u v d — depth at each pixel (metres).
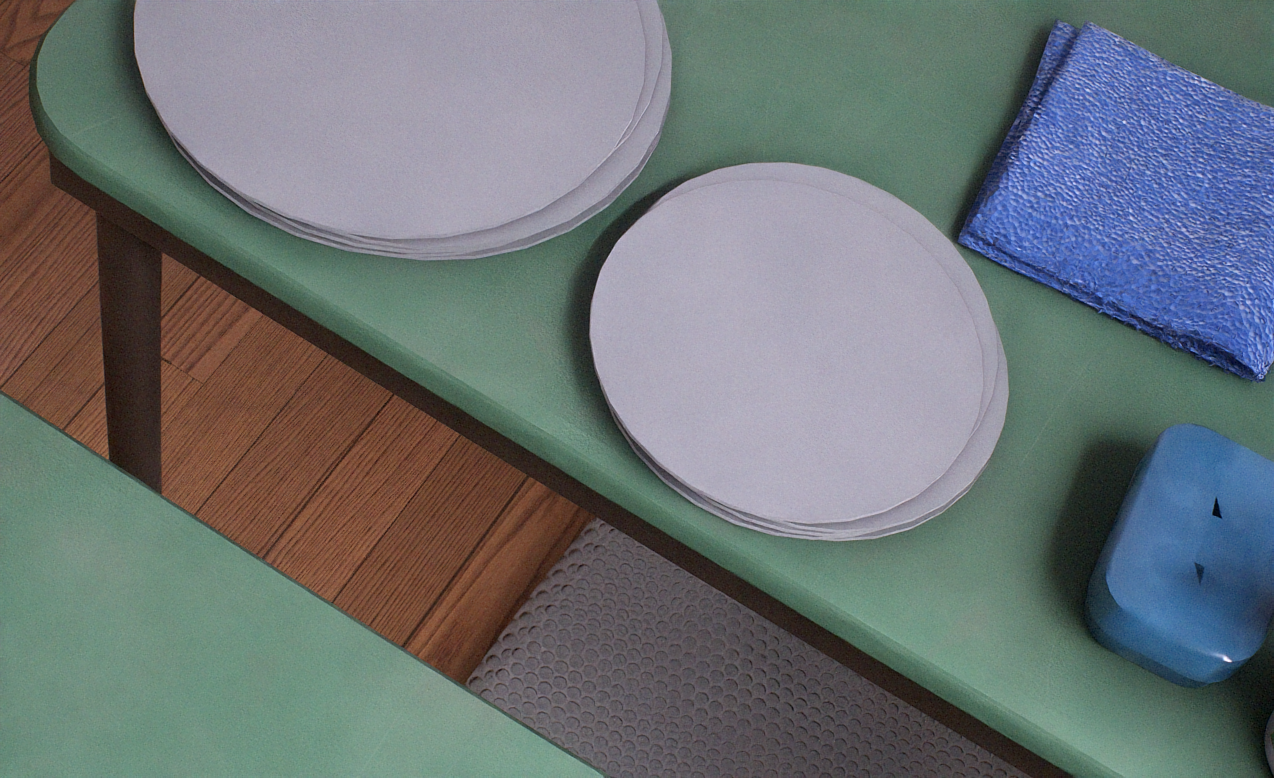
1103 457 0.769
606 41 0.811
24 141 1.615
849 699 1.495
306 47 0.784
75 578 0.674
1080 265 0.801
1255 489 0.731
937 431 0.746
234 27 0.783
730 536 0.726
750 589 0.746
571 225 0.778
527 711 1.447
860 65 0.846
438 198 0.759
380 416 1.546
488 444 0.767
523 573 1.501
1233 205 0.824
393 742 0.665
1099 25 0.883
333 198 0.751
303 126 0.765
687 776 1.443
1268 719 0.725
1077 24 0.881
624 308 0.749
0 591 0.667
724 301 0.758
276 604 0.682
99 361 1.527
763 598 0.746
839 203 0.790
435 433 1.547
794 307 0.762
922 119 0.837
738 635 1.506
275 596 0.684
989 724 0.718
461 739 0.670
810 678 1.498
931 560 0.734
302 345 1.565
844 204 0.790
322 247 0.756
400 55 0.790
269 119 0.764
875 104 0.837
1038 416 0.773
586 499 0.759
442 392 0.745
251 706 0.663
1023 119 0.834
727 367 0.744
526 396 0.739
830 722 1.483
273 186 0.749
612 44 0.811
